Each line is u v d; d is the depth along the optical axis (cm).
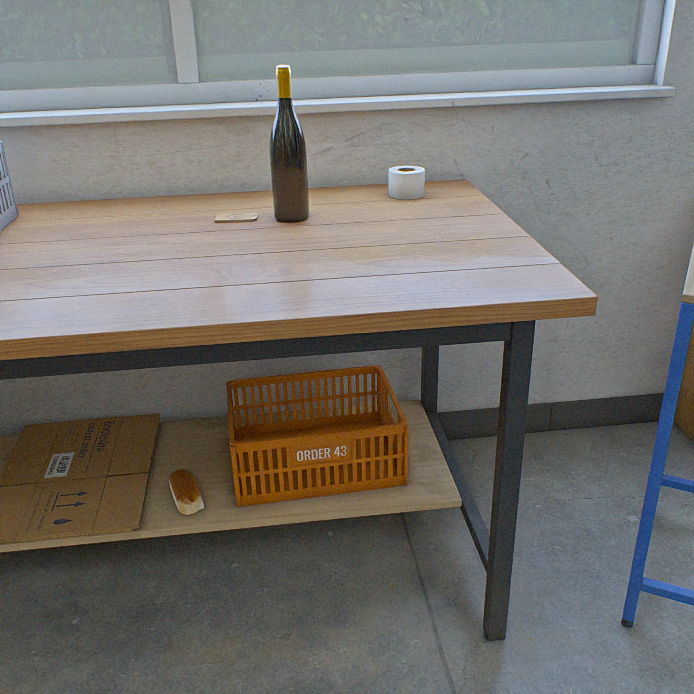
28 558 184.3
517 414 132.8
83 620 165.8
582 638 157.8
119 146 177.9
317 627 162.3
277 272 132.2
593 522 191.0
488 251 139.4
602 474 209.2
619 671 150.1
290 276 130.2
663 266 210.0
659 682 147.6
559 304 118.5
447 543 185.3
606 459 215.6
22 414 205.9
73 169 179.0
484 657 154.0
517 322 124.6
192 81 178.2
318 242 146.8
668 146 194.7
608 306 213.6
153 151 179.4
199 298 122.2
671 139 193.9
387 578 175.0
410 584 173.1
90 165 179.0
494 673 150.4
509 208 196.8
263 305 118.9
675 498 198.9
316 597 170.2
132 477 178.3
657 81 189.5
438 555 181.6
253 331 114.0
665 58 185.1
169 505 171.3
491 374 218.8
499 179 193.0
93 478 178.4
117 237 153.0
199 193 185.2
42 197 181.0
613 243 205.0
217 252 142.9
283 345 121.7
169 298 122.5
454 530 189.6
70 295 124.8
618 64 191.2
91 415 208.7
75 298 123.5
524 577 174.2
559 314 119.3
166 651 157.5
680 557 178.8
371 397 217.3
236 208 170.4
